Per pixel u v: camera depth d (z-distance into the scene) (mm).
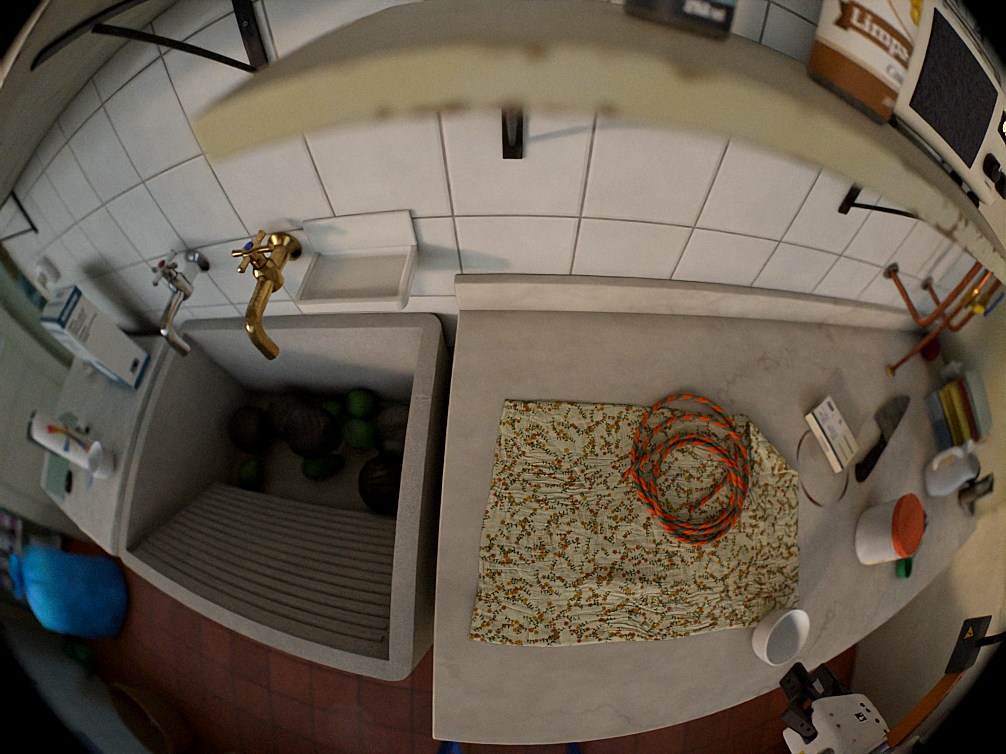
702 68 63
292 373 714
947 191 66
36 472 579
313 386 765
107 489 392
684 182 346
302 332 576
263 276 389
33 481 540
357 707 778
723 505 374
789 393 448
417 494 428
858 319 489
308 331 573
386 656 326
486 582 345
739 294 472
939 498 290
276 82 67
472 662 295
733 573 326
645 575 338
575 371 480
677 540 358
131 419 478
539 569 352
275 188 355
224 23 165
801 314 497
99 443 392
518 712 259
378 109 78
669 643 292
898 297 439
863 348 483
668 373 474
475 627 317
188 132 259
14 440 457
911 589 221
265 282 394
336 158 331
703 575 331
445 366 607
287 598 388
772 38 176
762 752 487
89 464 369
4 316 425
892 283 411
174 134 254
